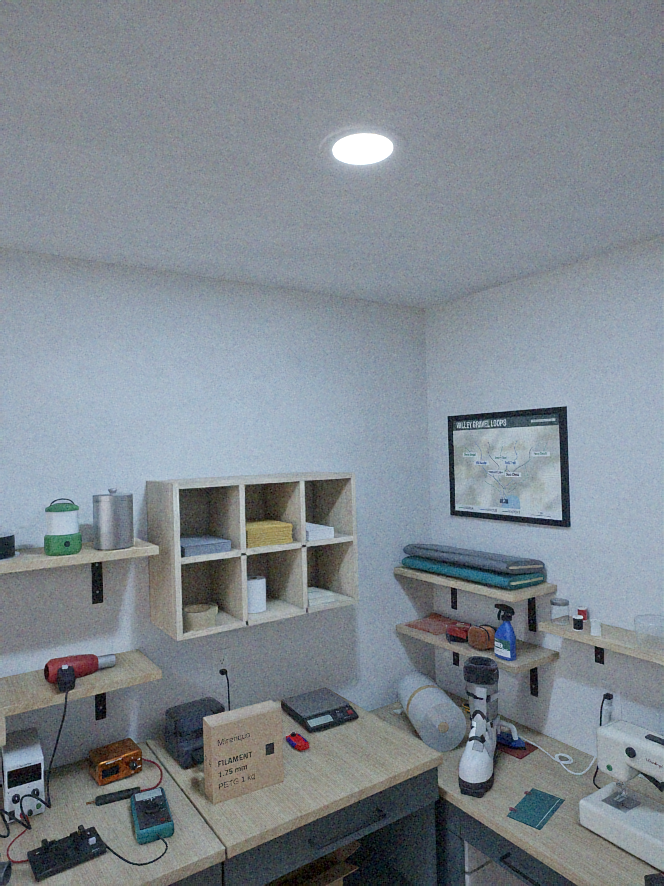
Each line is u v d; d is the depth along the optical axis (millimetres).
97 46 893
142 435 1949
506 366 2293
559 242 1834
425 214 1580
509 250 1896
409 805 1745
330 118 1107
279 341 2244
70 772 1749
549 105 1085
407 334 2603
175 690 1992
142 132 1136
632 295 1880
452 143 1212
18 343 1752
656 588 1837
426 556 2367
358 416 2444
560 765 1967
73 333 1837
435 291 2375
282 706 2119
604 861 1513
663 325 1803
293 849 1526
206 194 1418
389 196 1460
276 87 1007
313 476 2009
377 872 1948
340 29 872
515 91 1039
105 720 1866
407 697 2238
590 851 1551
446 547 2419
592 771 1926
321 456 2338
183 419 2028
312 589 2147
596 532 1998
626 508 1910
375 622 2470
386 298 2464
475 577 2146
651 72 996
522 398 2235
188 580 2017
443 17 854
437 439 2612
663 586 1819
